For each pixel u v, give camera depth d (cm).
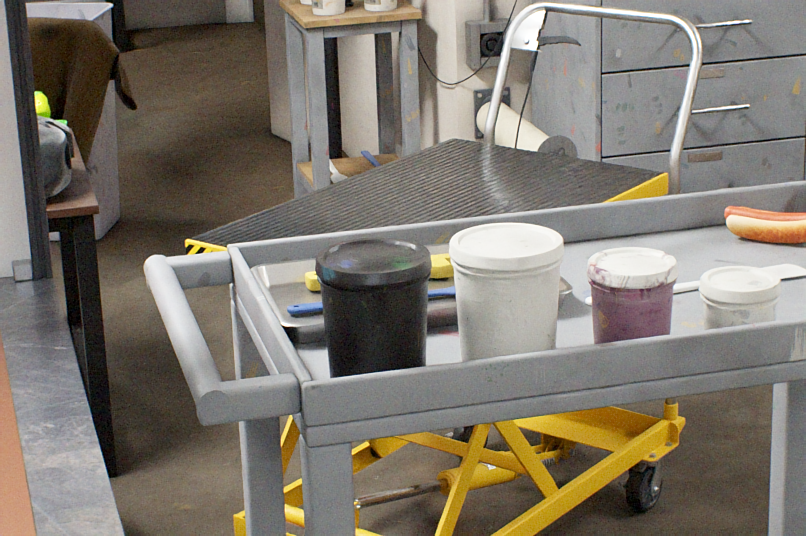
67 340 171.8
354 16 437.4
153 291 205.4
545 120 431.1
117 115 626.8
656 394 185.1
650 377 184.3
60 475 143.7
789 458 241.4
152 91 658.9
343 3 441.2
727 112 405.1
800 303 204.5
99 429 348.9
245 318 208.4
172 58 710.7
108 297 451.0
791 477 242.4
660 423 332.3
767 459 350.7
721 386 186.8
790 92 407.5
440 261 216.2
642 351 183.2
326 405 176.2
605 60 393.9
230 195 531.1
